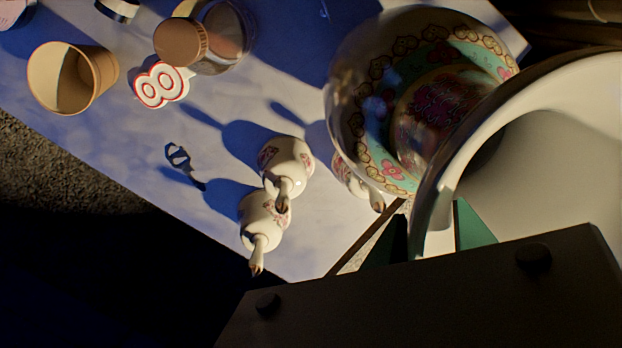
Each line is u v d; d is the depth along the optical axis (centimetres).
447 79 19.6
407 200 58.4
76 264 155.9
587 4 40.8
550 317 5.2
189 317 171.2
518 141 20.3
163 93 43.2
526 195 18.4
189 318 170.2
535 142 18.5
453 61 20.8
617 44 42.4
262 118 46.0
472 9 41.7
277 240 45.9
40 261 155.4
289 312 8.4
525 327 5.3
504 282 6.2
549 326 5.1
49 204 144.3
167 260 157.1
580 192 15.6
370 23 25.6
